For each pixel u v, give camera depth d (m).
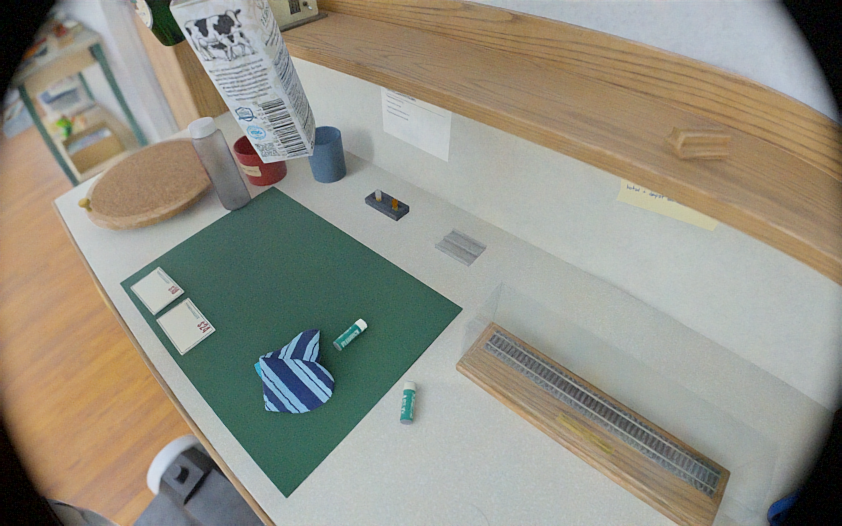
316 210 0.704
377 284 0.582
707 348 0.499
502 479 0.404
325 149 0.701
